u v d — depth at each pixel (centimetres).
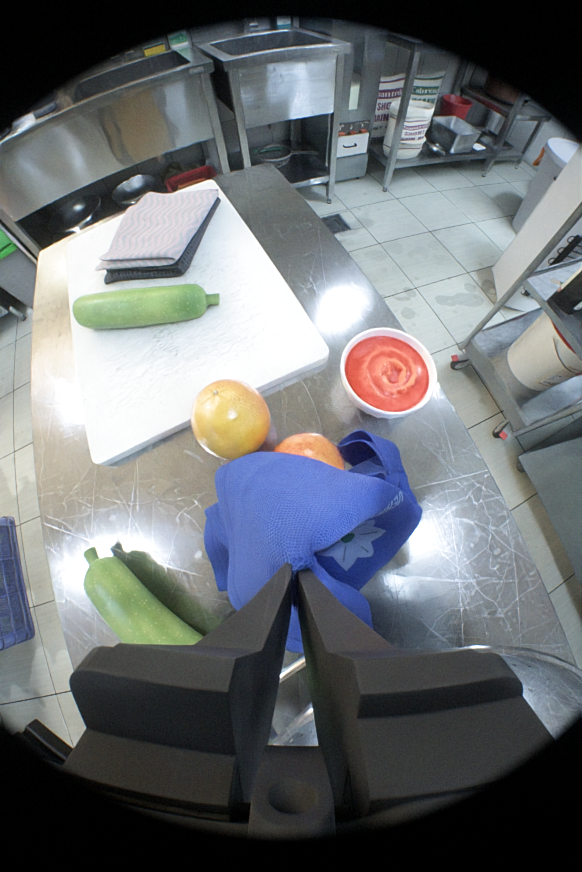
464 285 138.5
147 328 32.8
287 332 31.3
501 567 23.9
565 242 89.5
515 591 23.0
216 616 24.1
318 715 6.1
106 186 149.4
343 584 16.4
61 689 88.0
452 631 22.5
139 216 36.2
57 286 39.0
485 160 183.9
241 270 34.8
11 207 93.6
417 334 129.6
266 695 5.9
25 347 142.8
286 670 13.0
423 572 24.4
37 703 85.7
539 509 101.4
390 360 27.2
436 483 26.8
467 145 148.0
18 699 85.8
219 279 34.6
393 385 26.5
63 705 85.8
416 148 144.2
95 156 93.7
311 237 38.3
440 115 159.4
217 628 6.3
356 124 134.6
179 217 35.5
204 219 36.6
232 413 22.0
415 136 136.6
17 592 96.5
